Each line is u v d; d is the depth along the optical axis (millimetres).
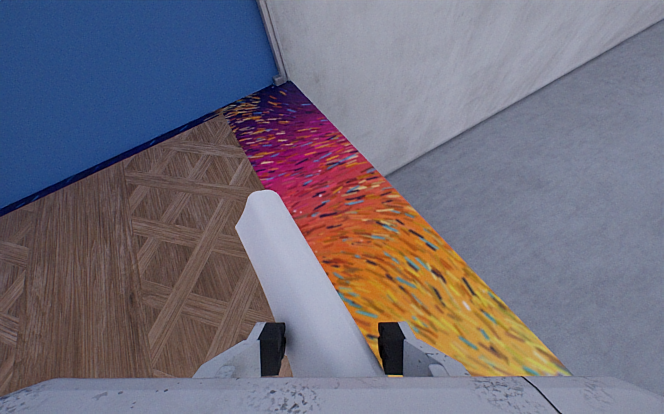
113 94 439
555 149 1455
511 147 1502
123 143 507
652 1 1602
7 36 332
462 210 1327
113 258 386
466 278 309
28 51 351
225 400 64
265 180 432
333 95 830
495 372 258
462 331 280
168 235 396
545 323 1020
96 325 334
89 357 314
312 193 405
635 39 1881
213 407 62
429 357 92
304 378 72
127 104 461
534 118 1598
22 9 323
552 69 1595
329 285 136
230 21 450
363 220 368
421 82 1016
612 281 1069
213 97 534
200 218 405
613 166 1352
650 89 1605
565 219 1234
